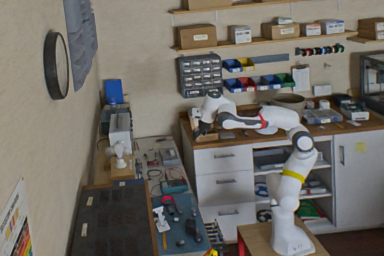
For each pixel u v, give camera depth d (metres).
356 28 2.925
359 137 2.464
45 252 0.908
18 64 0.850
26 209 0.791
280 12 2.897
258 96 2.988
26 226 0.779
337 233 2.621
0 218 0.643
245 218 2.531
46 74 1.098
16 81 0.821
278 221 1.781
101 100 2.971
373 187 2.516
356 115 2.562
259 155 2.737
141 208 1.294
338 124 2.531
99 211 1.302
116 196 1.384
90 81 2.376
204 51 2.929
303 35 2.786
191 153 2.574
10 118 0.755
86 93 2.093
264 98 2.991
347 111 2.625
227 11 2.889
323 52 2.847
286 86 2.797
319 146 2.653
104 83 2.875
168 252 1.706
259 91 2.982
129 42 2.909
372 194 2.523
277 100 2.724
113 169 1.706
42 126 1.011
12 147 0.748
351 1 2.894
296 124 1.726
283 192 1.711
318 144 2.664
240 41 2.743
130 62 2.932
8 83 0.766
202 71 2.827
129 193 1.394
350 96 2.848
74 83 1.649
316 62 2.957
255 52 2.938
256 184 2.736
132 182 1.555
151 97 2.974
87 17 2.232
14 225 0.708
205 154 2.462
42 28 1.140
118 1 2.864
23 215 0.767
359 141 2.468
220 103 1.801
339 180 2.504
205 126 1.876
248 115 2.871
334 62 2.960
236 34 2.733
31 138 0.892
